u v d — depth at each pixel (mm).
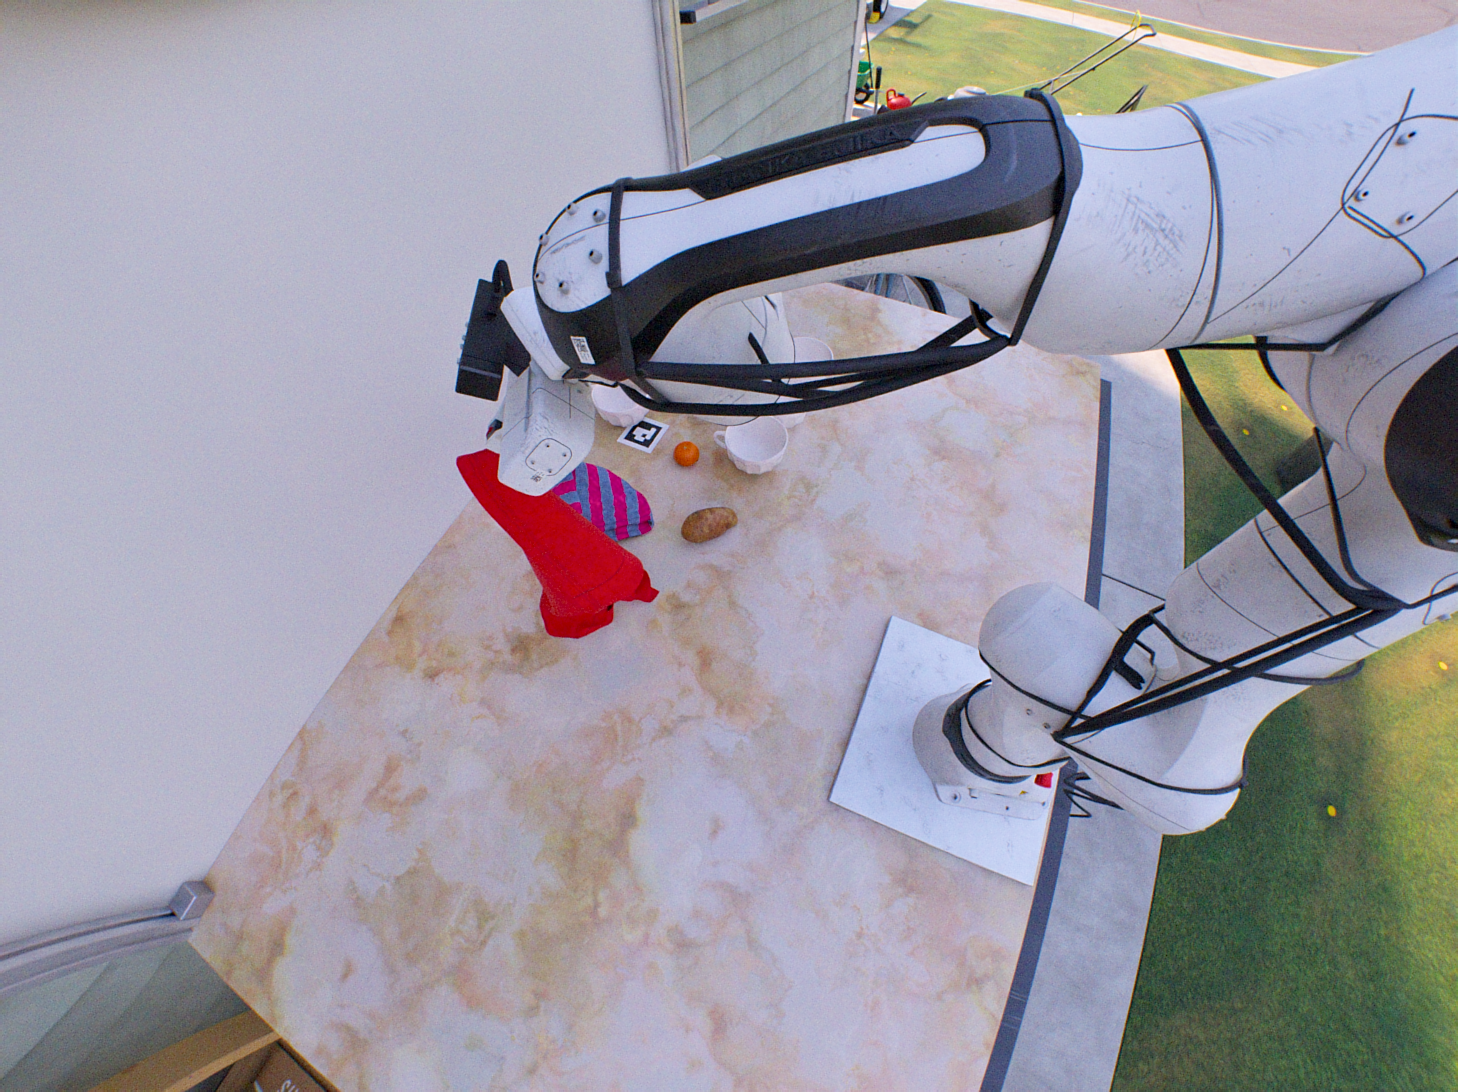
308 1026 527
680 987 566
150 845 525
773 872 631
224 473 511
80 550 393
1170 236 158
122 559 432
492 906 612
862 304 1192
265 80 390
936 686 730
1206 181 147
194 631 529
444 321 728
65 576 386
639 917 607
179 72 334
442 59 540
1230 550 281
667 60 901
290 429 570
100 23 293
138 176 339
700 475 947
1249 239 148
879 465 949
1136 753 337
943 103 163
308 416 587
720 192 191
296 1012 534
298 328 533
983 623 440
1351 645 222
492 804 676
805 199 179
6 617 352
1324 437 1700
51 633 386
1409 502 159
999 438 977
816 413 1017
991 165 154
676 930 599
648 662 775
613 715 736
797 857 639
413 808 672
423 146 576
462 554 877
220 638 564
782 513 902
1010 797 620
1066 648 371
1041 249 169
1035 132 150
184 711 538
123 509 421
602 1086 510
